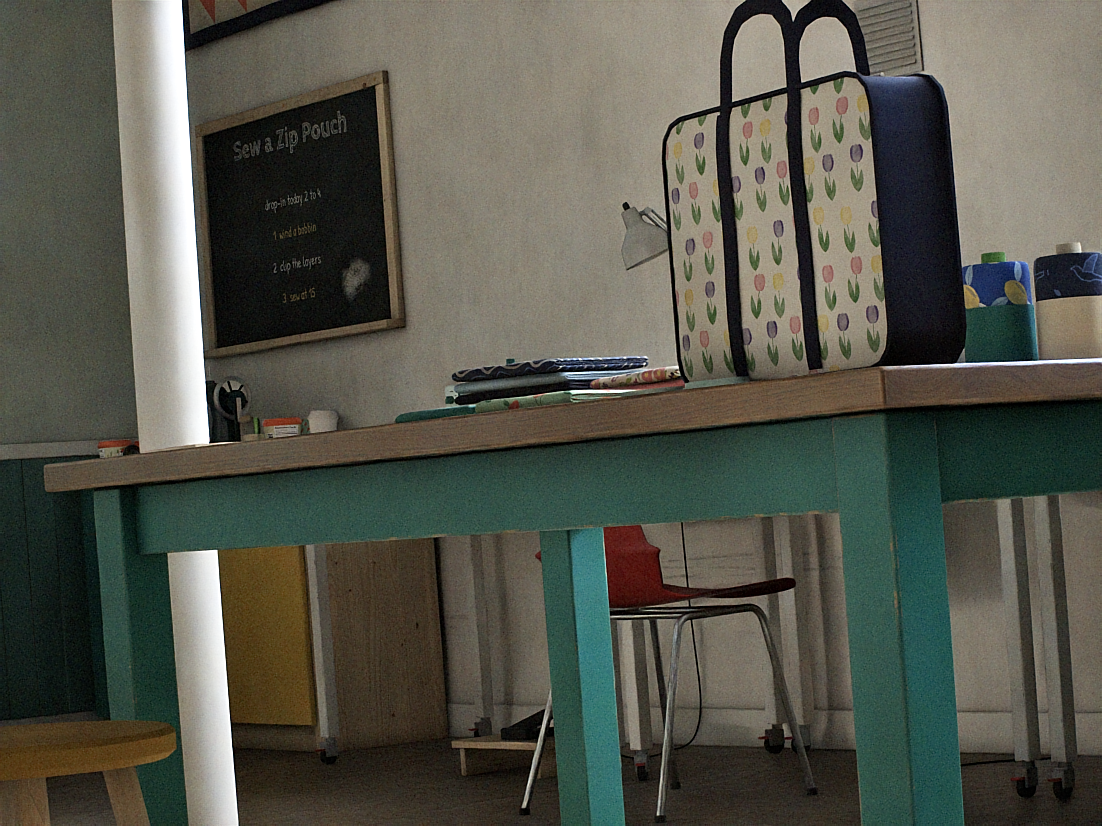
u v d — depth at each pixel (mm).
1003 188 6336
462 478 2563
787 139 2240
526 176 7713
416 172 8117
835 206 2193
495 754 6917
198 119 9056
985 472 2208
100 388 8956
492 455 2527
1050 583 5414
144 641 3034
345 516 2715
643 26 7300
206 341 9064
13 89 8822
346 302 8398
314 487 2756
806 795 5858
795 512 2219
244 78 8829
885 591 2117
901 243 2159
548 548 3458
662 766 5601
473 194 7905
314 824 5983
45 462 8797
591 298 7512
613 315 7443
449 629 8076
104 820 6339
